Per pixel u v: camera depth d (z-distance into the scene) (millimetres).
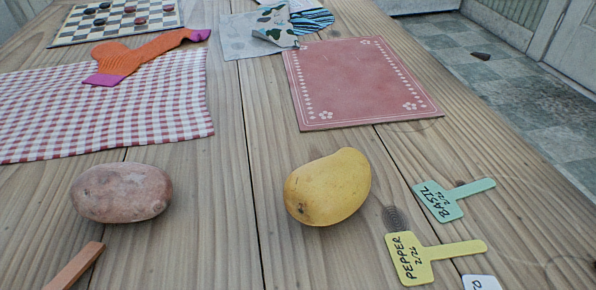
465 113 498
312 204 317
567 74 1960
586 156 1476
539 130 1622
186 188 405
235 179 413
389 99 523
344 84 561
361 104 515
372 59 625
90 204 336
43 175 430
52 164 445
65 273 306
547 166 410
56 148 468
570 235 337
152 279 318
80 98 565
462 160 424
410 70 600
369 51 650
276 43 685
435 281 306
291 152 447
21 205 393
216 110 526
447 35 2479
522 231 342
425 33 2517
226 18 805
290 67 612
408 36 709
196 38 718
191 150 457
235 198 390
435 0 2665
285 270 321
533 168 409
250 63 640
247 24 761
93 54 688
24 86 605
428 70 598
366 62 617
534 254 323
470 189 384
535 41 2119
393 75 578
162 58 669
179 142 470
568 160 1461
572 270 309
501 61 2155
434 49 2312
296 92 548
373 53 643
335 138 465
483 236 340
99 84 587
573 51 1903
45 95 572
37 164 446
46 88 590
